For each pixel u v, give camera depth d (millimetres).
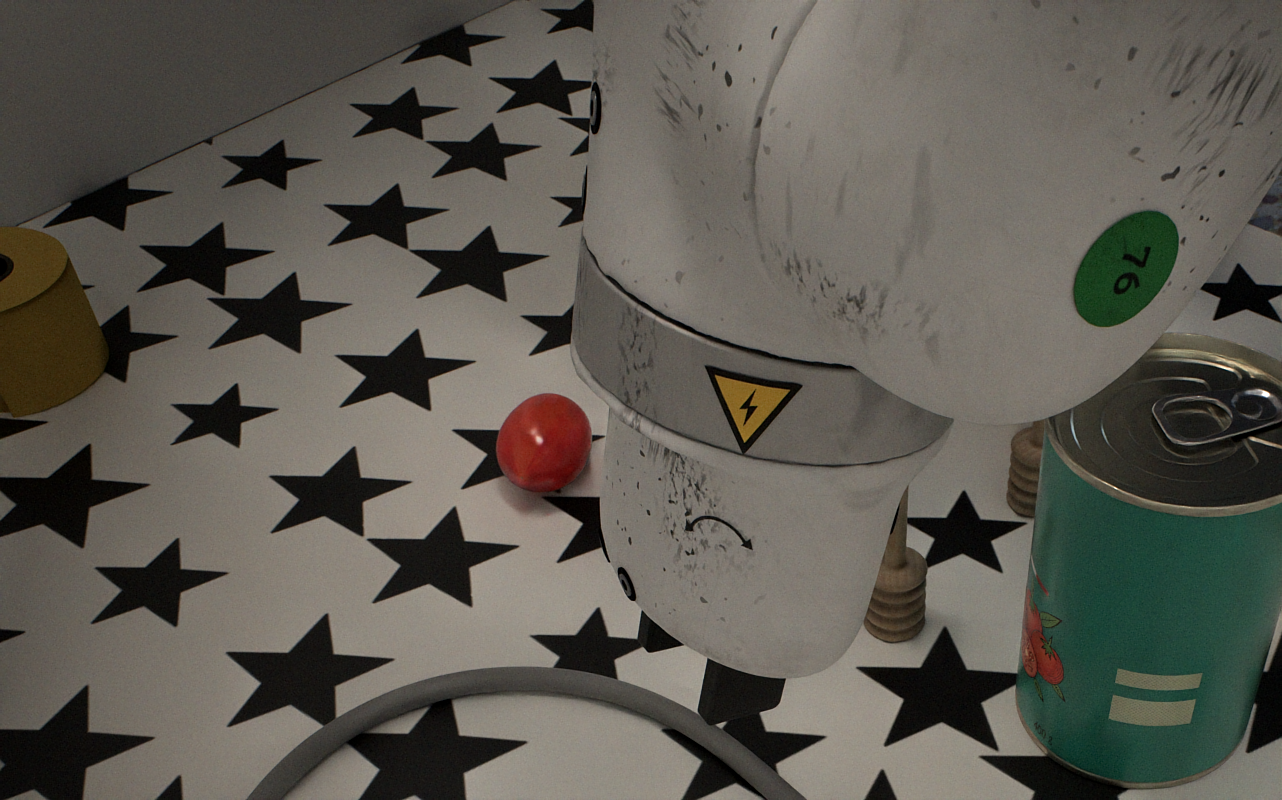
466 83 736
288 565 523
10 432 565
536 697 487
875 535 307
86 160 660
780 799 455
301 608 510
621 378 282
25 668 491
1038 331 224
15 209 647
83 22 631
